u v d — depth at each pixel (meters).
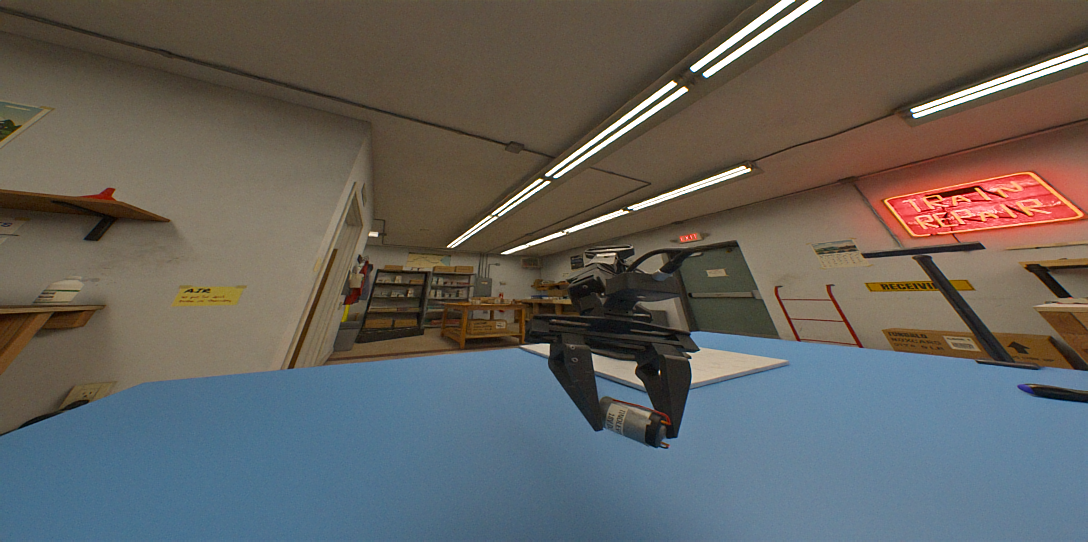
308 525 0.157
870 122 1.621
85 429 0.270
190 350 0.919
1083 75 1.290
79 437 0.255
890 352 0.663
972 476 0.201
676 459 0.222
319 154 1.417
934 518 0.162
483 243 5.297
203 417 0.298
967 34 1.091
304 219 1.249
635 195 2.808
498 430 0.269
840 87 1.366
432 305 5.443
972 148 1.898
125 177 1.045
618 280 0.219
